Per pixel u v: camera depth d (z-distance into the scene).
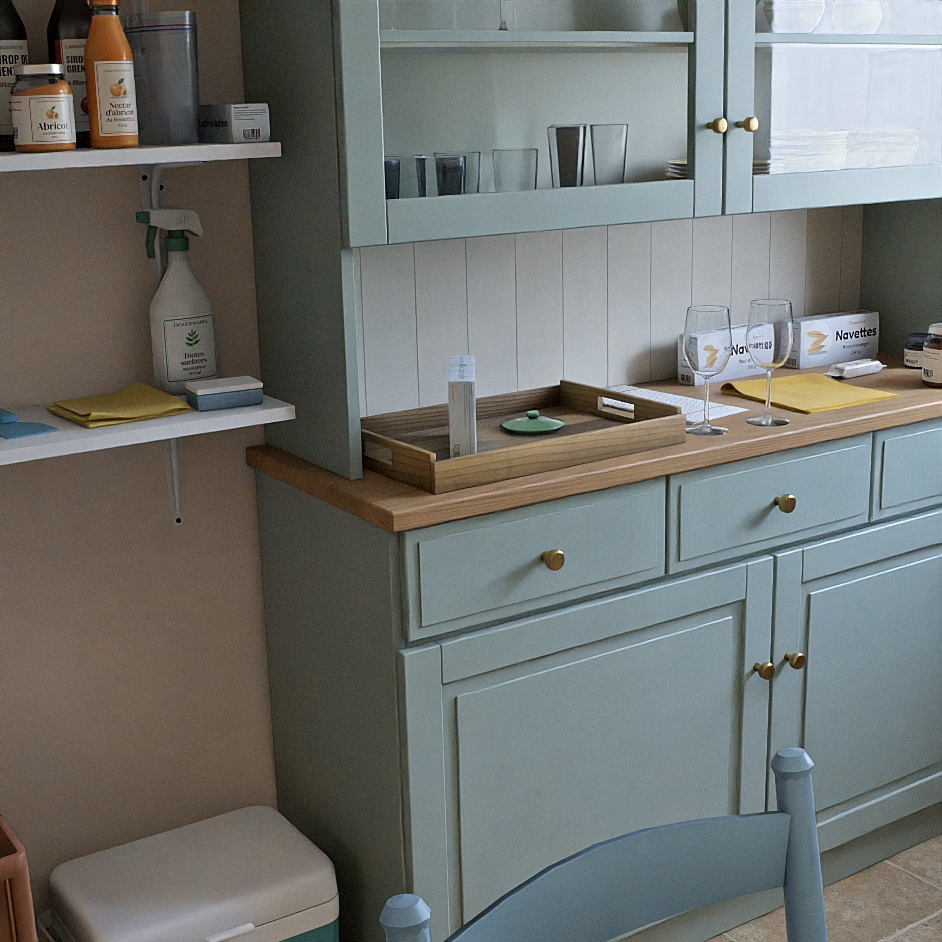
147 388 2.022
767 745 2.387
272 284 2.128
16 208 1.968
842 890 2.575
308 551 2.124
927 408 2.411
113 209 2.044
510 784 2.085
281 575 2.222
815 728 2.442
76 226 2.019
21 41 1.839
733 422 2.306
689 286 2.653
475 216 2.014
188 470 2.191
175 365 2.057
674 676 2.227
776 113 2.687
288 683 2.267
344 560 2.027
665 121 2.544
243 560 2.274
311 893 2.038
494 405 2.334
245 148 1.871
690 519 2.175
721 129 2.192
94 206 2.028
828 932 2.447
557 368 2.521
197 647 2.260
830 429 2.287
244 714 2.332
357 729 2.081
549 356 2.506
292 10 1.938
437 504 1.895
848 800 2.543
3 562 2.058
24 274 1.992
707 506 2.189
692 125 2.205
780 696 2.370
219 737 2.315
